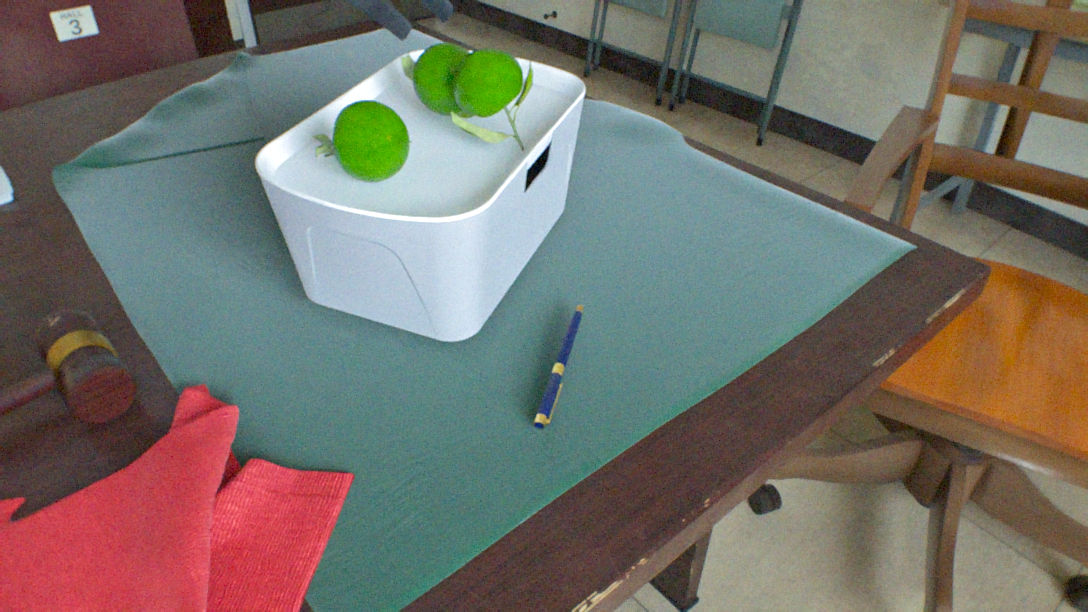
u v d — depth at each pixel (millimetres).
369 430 517
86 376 497
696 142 906
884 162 1055
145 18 1364
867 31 2316
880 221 753
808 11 2447
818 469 1300
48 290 654
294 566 427
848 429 1531
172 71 1114
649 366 571
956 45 1146
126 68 1372
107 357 517
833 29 2404
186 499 438
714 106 2906
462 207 528
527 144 606
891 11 2228
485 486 477
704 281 665
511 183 537
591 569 430
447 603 413
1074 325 1091
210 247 709
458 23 3843
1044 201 2094
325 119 608
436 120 635
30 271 679
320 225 521
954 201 2241
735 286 659
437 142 604
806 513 1361
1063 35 1406
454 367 570
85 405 504
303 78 1080
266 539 442
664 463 494
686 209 771
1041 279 1183
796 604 1214
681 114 2876
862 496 1392
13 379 559
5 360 577
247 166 849
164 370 567
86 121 965
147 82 1078
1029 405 957
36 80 1293
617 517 459
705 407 537
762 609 1208
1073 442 906
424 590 419
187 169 843
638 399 542
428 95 600
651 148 890
